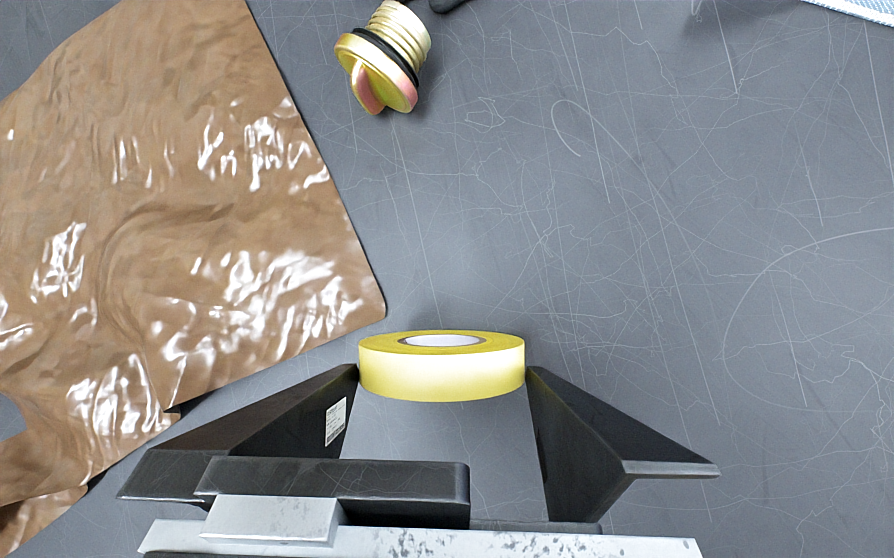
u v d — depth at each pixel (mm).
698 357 200
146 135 245
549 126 213
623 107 207
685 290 201
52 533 271
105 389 247
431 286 224
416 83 205
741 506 197
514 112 217
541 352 214
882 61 187
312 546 61
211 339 216
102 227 259
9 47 278
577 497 97
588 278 210
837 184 190
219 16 240
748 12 197
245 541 61
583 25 210
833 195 190
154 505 256
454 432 222
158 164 248
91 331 261
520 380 159
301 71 239
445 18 223
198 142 239
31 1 274
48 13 272
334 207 232
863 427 188
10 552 275
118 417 247
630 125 206
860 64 188
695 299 201
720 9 199
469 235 221
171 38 244
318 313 225
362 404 232
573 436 100
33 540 273
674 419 202
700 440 200
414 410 226
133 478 71
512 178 217
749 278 196
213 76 235
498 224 218
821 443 191
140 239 230
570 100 211
